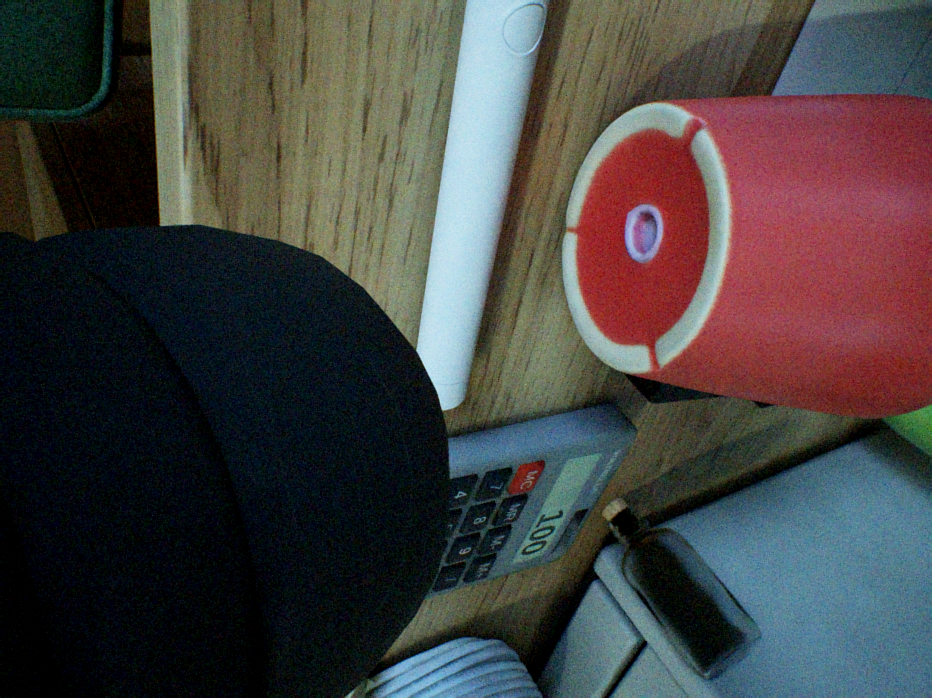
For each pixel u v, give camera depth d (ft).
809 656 1.445
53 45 1.280
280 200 0.659
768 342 0.675
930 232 0.670
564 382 1.095
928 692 1.439
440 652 1.446
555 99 0.741
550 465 1.112
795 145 0.660
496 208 0.705
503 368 0.995
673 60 0.787
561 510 1.222
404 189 0.720
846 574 1.612
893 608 1.570
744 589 1.529
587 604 1.594
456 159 0.674
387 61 0.624
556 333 1.004
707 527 1.630
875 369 0.721
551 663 1.758
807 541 1.658
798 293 0.651
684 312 0.675
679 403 1.336
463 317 0.784
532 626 1.712
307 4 0.562
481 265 0.744
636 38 0.743
